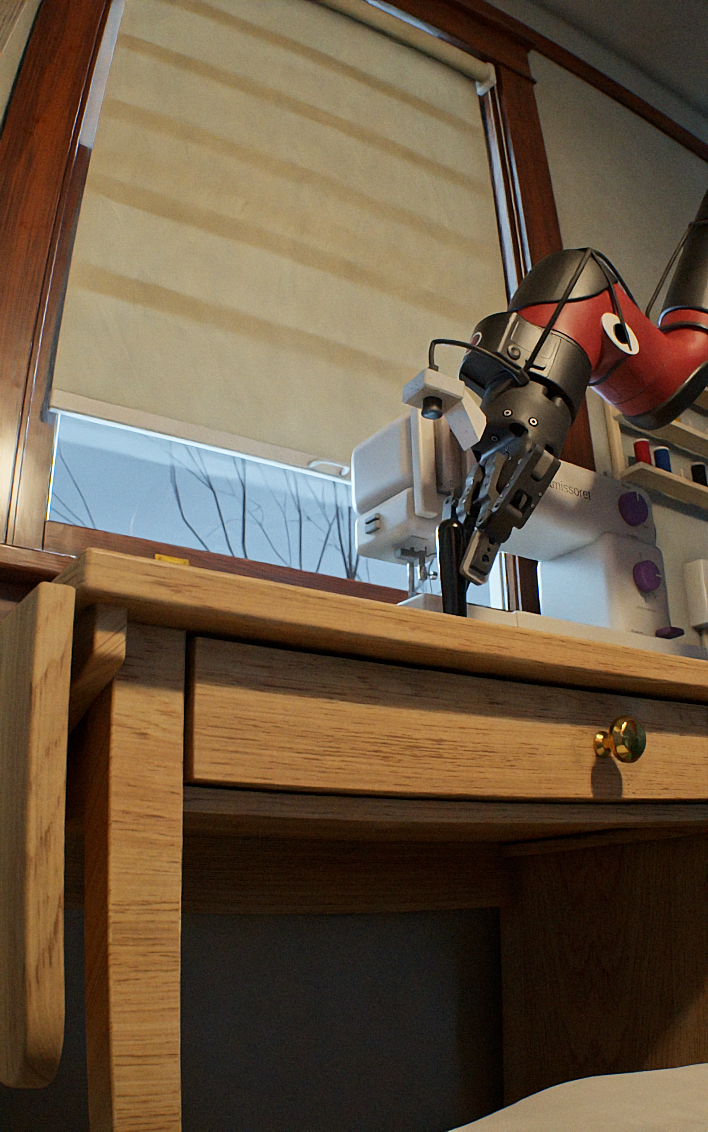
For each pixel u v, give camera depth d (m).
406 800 0.589
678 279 0.917
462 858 1.128
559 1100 0.427
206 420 1.212
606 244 1.866
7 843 0.435
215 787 0.552
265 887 0.975
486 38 1.845
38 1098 0.841
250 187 1.376
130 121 1.283
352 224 1.474
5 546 0.941
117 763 0.482
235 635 0.541
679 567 1.675
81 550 1.087
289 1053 1.011
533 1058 1.067
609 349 0.814
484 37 1.842
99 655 0.474
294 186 1.428
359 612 0.553
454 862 1.120
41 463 1.087
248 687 0.533
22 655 0.455
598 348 0.807
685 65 2.271
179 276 1.253
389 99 1.640
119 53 1.310
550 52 2.005
